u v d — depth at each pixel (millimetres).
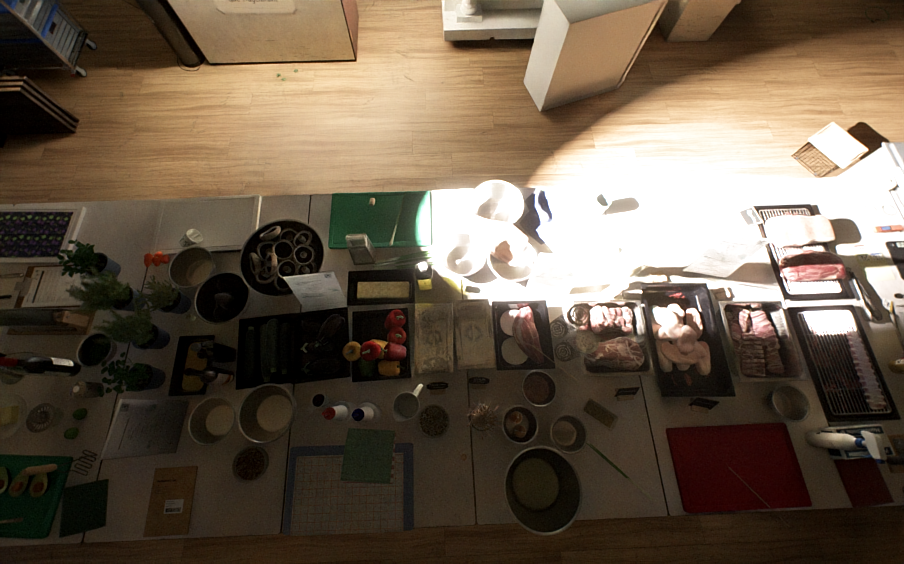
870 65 3329
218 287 1753
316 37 3092
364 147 3021
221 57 3231
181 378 1676
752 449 1594
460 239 1887
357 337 1727
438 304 1755
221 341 1760
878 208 2007
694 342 1692
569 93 3091
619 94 3211
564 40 2536
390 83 3244
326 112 3138
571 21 2434
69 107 3148
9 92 2651
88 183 2902
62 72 3275
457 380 1705
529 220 1946
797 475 1564
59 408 1660
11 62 3055
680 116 3135
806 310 1807
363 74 3277
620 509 1537
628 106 3168
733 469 1569
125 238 1935
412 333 1776
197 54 3238
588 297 1837
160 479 1564
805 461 1598
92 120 3103
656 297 1835
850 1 3600
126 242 1928
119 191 2879
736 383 1704
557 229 1952
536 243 1933
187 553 2104
